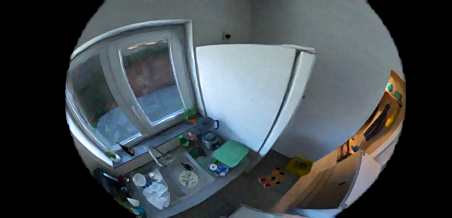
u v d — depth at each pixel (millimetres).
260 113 448
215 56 473
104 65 210
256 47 315
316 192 411
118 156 292
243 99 482
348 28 262
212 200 680
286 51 256
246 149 637
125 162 305
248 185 960
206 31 572
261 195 767
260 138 534
